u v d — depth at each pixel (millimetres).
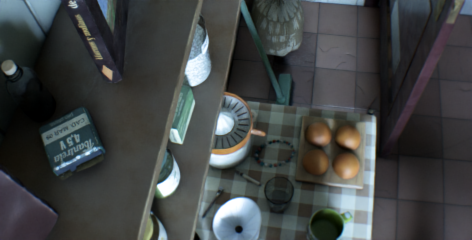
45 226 484
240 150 1223
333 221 1137
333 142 1271
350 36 2363
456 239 1719
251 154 1303
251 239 1089
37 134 570
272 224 1182
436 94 2103
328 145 1268
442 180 1870
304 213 1185
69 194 520
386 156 1951
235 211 1164
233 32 985
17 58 597
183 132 856
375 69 2233
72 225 498
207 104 898
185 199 798
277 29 2173
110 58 558
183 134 858
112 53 565
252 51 2400
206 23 1009
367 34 2353
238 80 2316
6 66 510
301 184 1232
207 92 913
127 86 592
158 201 802
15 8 583
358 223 1146
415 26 1596
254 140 1326
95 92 594
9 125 584
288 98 2099
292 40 2226
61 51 639
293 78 2276
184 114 845
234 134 1186
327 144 1270
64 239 490
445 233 1743
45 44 651
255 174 1268
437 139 1979
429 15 1355
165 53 613
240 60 2380
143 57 614
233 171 1283
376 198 1881
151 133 550
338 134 1259
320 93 2207
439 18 1253
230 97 1245
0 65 562
